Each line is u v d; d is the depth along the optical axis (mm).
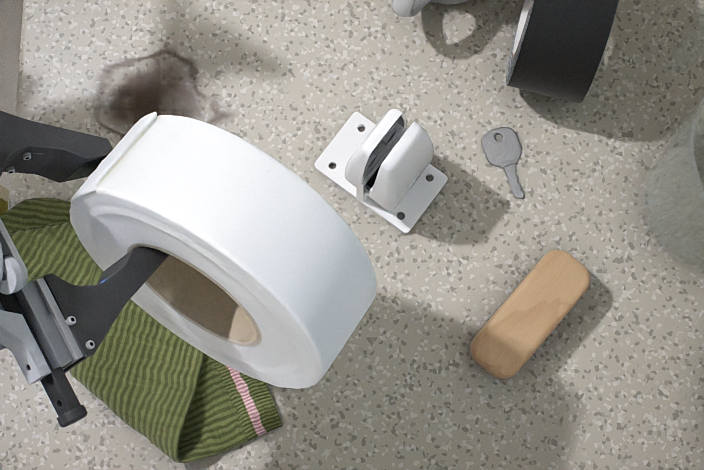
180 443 724
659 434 734
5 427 734
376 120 773
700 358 744
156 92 775
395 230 759
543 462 731
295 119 773
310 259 508
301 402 738
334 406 737
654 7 788
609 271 754
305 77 778
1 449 732
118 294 515
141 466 730
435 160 768
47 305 485
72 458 731
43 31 784
